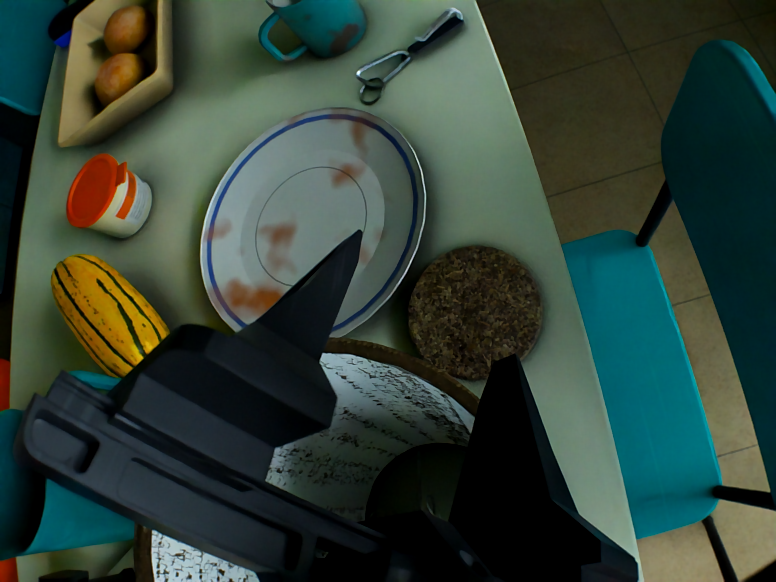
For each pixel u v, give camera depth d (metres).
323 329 0.118
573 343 0.401
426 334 0.433
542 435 0.166
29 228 0.734
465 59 0.510
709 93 0.354
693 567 0.898
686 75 0.382
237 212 0.550
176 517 0.088
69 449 0.083
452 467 0.409
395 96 0.528
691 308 1.042
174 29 0.724
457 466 0.408
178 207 0.603
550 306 0.416
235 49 0.649
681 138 0.430
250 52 0.635
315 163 0.533
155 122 0.670
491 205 0.457
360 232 0.156
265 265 0.521
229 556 0.091
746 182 0.339
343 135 0.523
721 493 0.535
